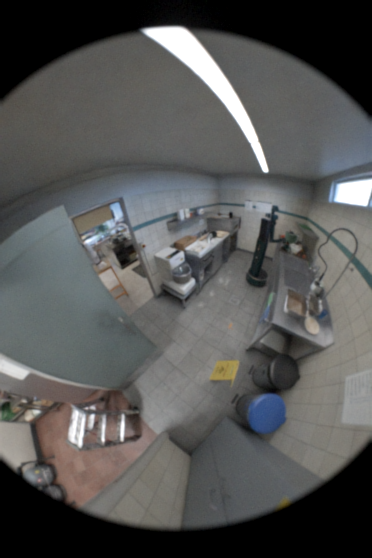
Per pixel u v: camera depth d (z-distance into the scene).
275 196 1.847
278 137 0.321
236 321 1.774
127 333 0.883
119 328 0.800
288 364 0.647
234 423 0.536
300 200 1.436
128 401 0.983
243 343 1.454
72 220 3.431
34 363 0.268
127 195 1.229
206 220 2.841
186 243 2.006
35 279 0.290
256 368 1.102
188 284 2.021
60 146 0.210
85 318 0.558
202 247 2.015
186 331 1.814
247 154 0.863
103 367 0.743
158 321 2.042
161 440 0.476
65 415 0.556
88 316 0.573
